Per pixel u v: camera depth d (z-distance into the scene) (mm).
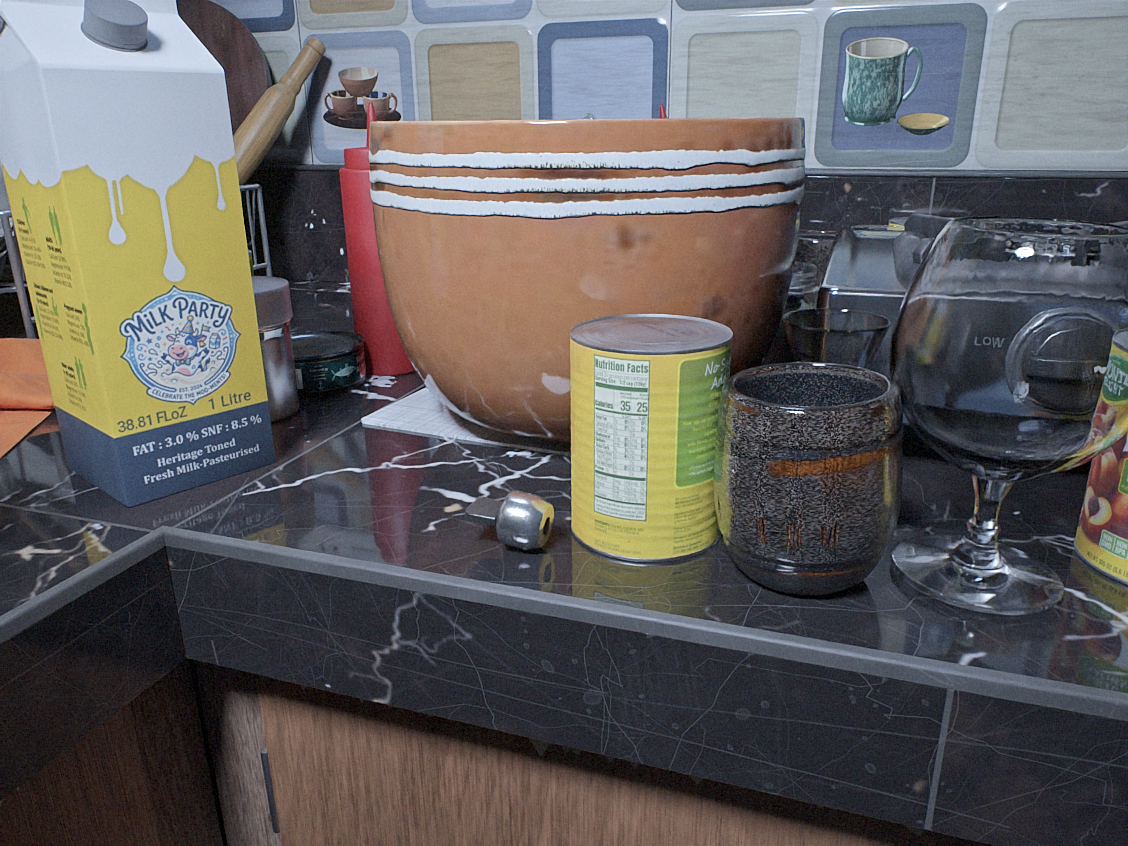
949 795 342
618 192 430
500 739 445
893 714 339
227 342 491
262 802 538
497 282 455
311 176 1091
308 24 1043
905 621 358
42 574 403
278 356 594
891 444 349
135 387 459
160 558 442
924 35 837
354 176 657
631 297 451
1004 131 841
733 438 362
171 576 451
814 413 337
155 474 478
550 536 435
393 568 405
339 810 505
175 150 447
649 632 364
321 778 501
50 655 386
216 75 454
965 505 464
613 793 431
